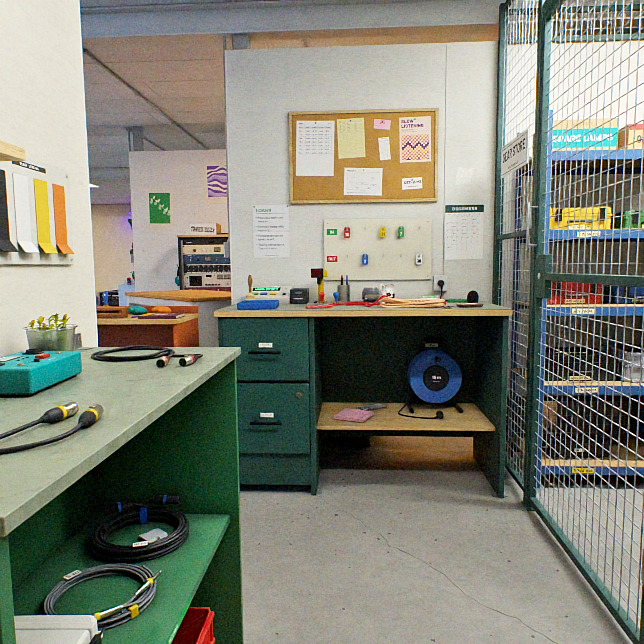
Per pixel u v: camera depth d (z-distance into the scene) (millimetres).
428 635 1617
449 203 3000
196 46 3549
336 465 3002
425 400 2893
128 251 12279
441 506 2480
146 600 1007
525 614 1709
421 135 2958
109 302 11778
